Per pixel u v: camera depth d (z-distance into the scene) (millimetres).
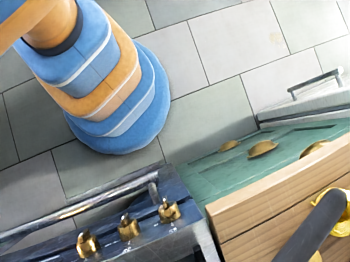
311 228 175
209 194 464
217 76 1223
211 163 774
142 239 299
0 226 1052
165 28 1210
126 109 711
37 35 332
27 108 1108
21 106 1106
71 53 391
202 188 526
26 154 1094
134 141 983
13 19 151
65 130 1123
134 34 1191
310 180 281
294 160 445
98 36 401
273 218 272
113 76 550
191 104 1199
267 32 1272
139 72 676
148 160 1157
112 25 557
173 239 273
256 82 1245
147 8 1210
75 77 427
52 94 533
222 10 1252
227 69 1232
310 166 282
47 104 1121
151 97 906
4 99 1097
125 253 266
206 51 1226
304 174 280
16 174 1081
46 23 315
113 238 344
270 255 269
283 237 272
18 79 1111
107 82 547
